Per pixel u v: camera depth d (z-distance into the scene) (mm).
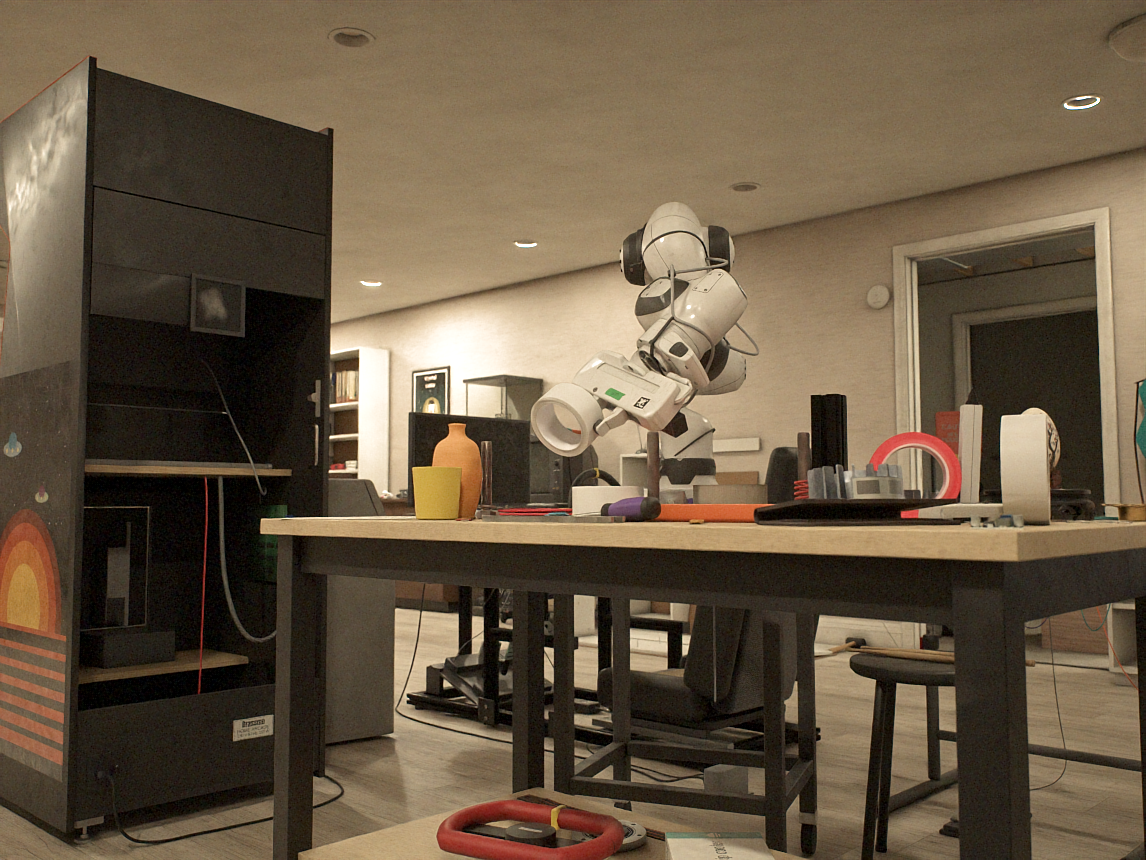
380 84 3934
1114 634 4339
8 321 2702
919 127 4397
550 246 6420
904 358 5384
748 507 1215
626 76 3865
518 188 5236
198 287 2566
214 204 2613
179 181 2549
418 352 8261
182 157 2558
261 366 3055
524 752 1989
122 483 3115
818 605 1005
